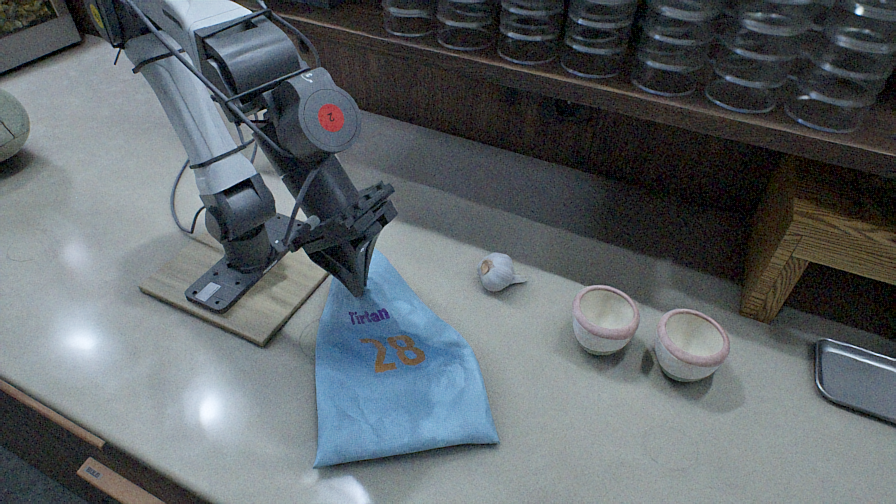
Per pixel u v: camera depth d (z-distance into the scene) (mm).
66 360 711
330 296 698
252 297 780
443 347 667
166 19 551
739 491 604
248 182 732
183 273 812
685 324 712
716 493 602
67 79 1267
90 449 861
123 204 943
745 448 640
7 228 893
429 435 611
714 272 850
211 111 691
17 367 702
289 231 499
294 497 590
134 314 768
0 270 825
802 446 643
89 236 883
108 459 843
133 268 833
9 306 774
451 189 991
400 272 837
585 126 982
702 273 848
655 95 619
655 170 974
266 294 785
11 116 948
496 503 589
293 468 613
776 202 785
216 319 750
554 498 594
